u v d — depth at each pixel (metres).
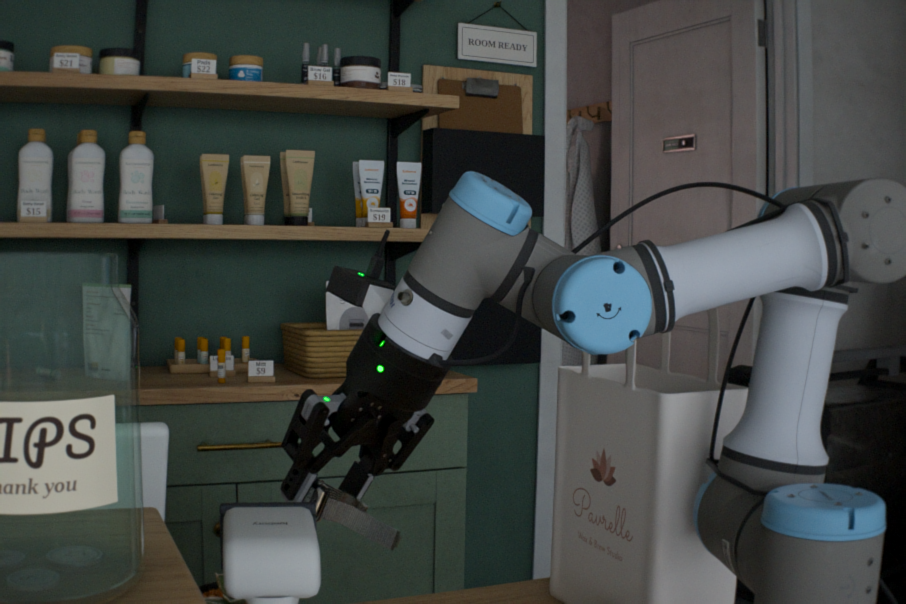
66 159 2.053
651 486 0.871
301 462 0.769
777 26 2.896
